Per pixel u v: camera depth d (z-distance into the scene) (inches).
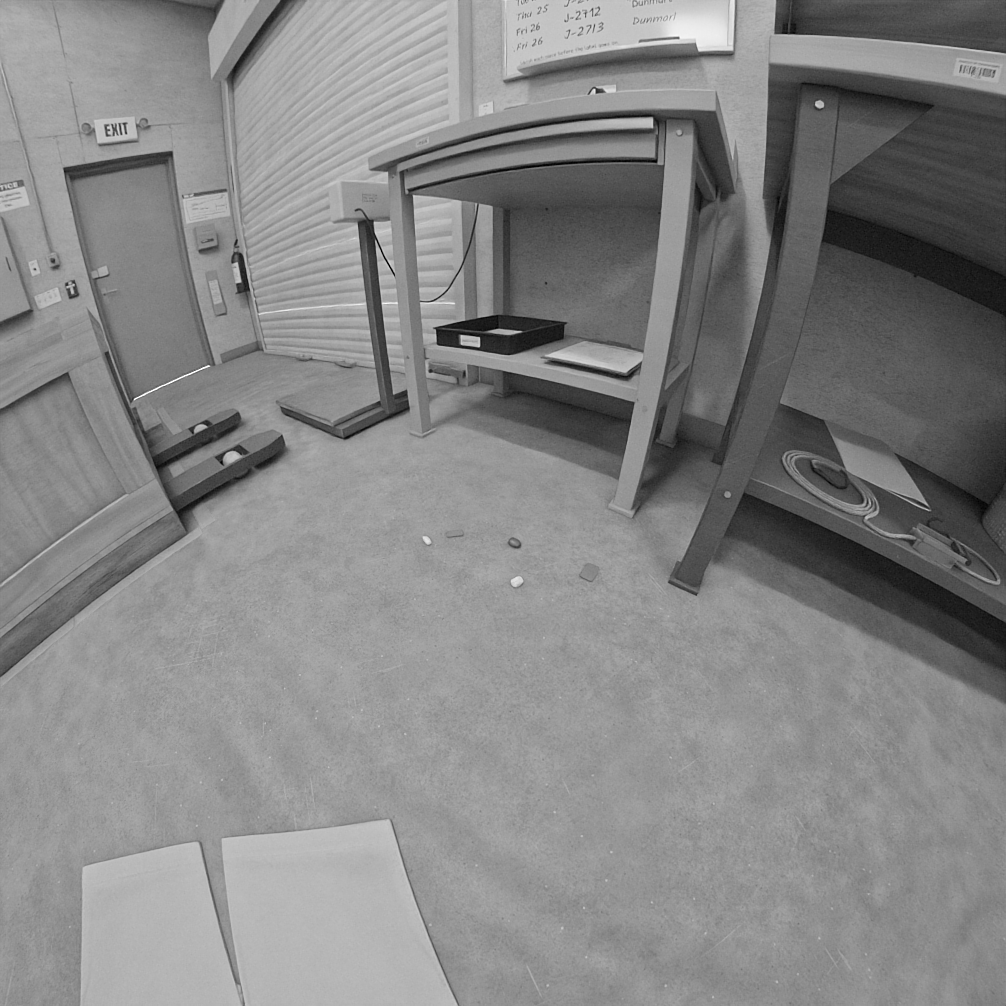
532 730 18.80
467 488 37.72
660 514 34.13
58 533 19.72
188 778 14.28
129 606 23.92
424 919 10.64
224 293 96.32
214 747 16.26
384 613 25.41
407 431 48.90
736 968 6.91
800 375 32.85
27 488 16.17
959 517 17.35
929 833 7.96
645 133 14.85
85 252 51.10
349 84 36.77
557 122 16.87
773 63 5.41
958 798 8.46
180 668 20.16
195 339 99.27
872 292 21.99
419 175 25.66
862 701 16.62
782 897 9.05
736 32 12.56
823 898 8.15
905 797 10.38
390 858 12.90
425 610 25.70
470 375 62.65
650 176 19.15
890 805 10.48
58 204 35.78
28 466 15.86
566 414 53.08
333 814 14.50
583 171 20.56
